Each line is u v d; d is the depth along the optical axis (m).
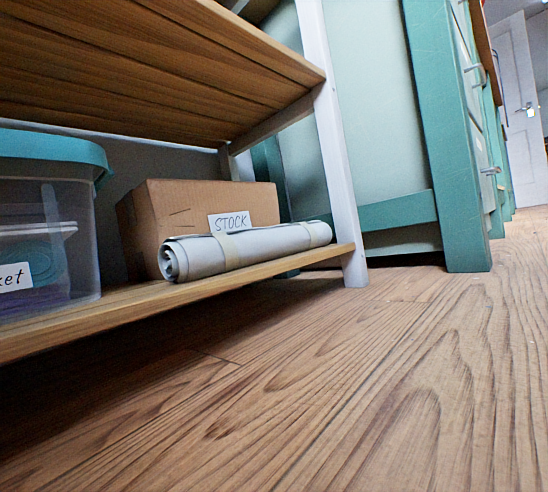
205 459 0.173
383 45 0.641
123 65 0.413
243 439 0.185
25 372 0.405
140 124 0.598
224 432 0.195
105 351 0.438
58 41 0.351
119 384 0.306
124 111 0.537
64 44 0.357
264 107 0.621
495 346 0.246
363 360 0.263
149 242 0.456
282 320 0.436
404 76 0.619
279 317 0.456
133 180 0.662
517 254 0.619
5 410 0.292
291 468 0.155
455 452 0.147
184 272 0.317
